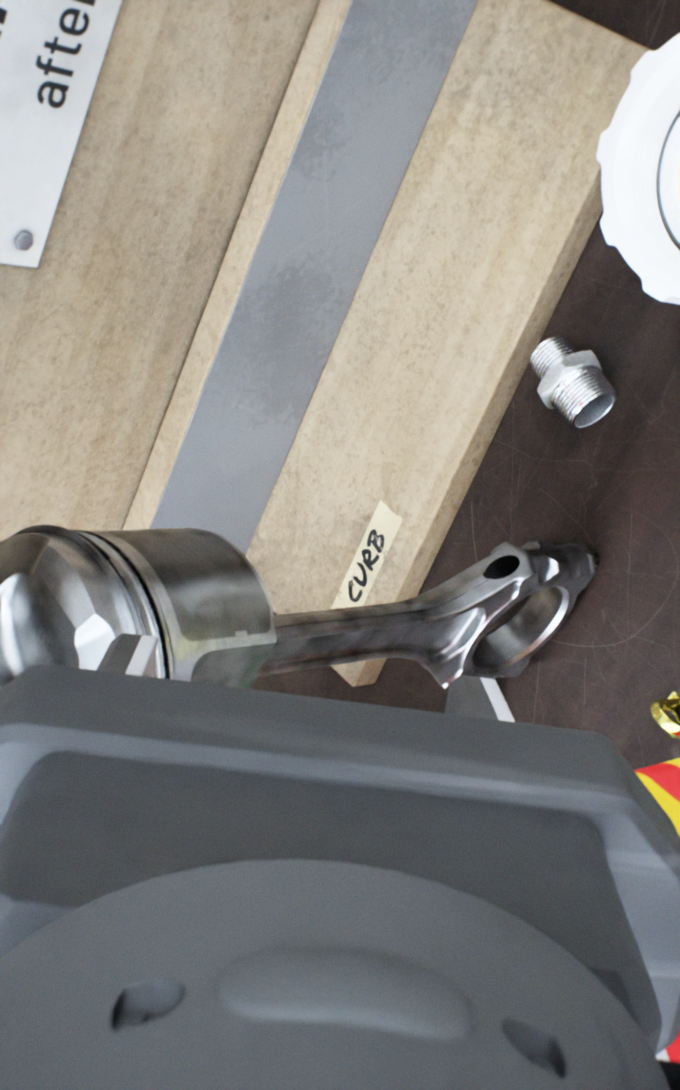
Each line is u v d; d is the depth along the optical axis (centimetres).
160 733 20.4
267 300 69.8
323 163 67.1
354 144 67.6
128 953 13.3
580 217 64.5
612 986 16.8
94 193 62.5
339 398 74.6
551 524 68.0
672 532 63.6
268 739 20.8
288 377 73.9
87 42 57.6
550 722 68.5
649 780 46.9
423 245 70.4
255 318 70.0
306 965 12.4
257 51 63.8
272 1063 11.4
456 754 21.2
